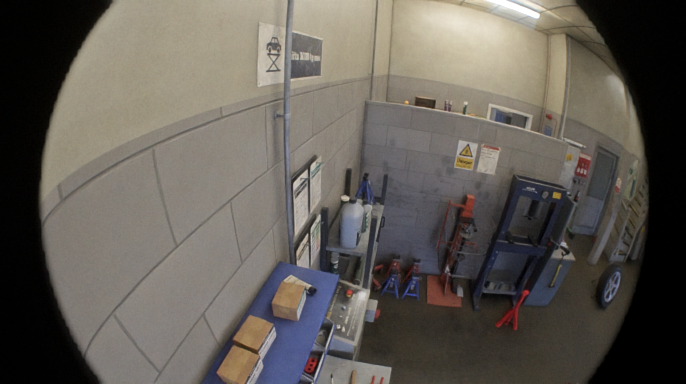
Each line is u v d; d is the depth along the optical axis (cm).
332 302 161.9
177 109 44.5
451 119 249.8
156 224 44.1
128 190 36.0
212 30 46.7
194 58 44.7
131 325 35.8
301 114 110.0
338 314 155.2
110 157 30.7
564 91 321.2
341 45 146.9
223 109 59.7
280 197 104.0
